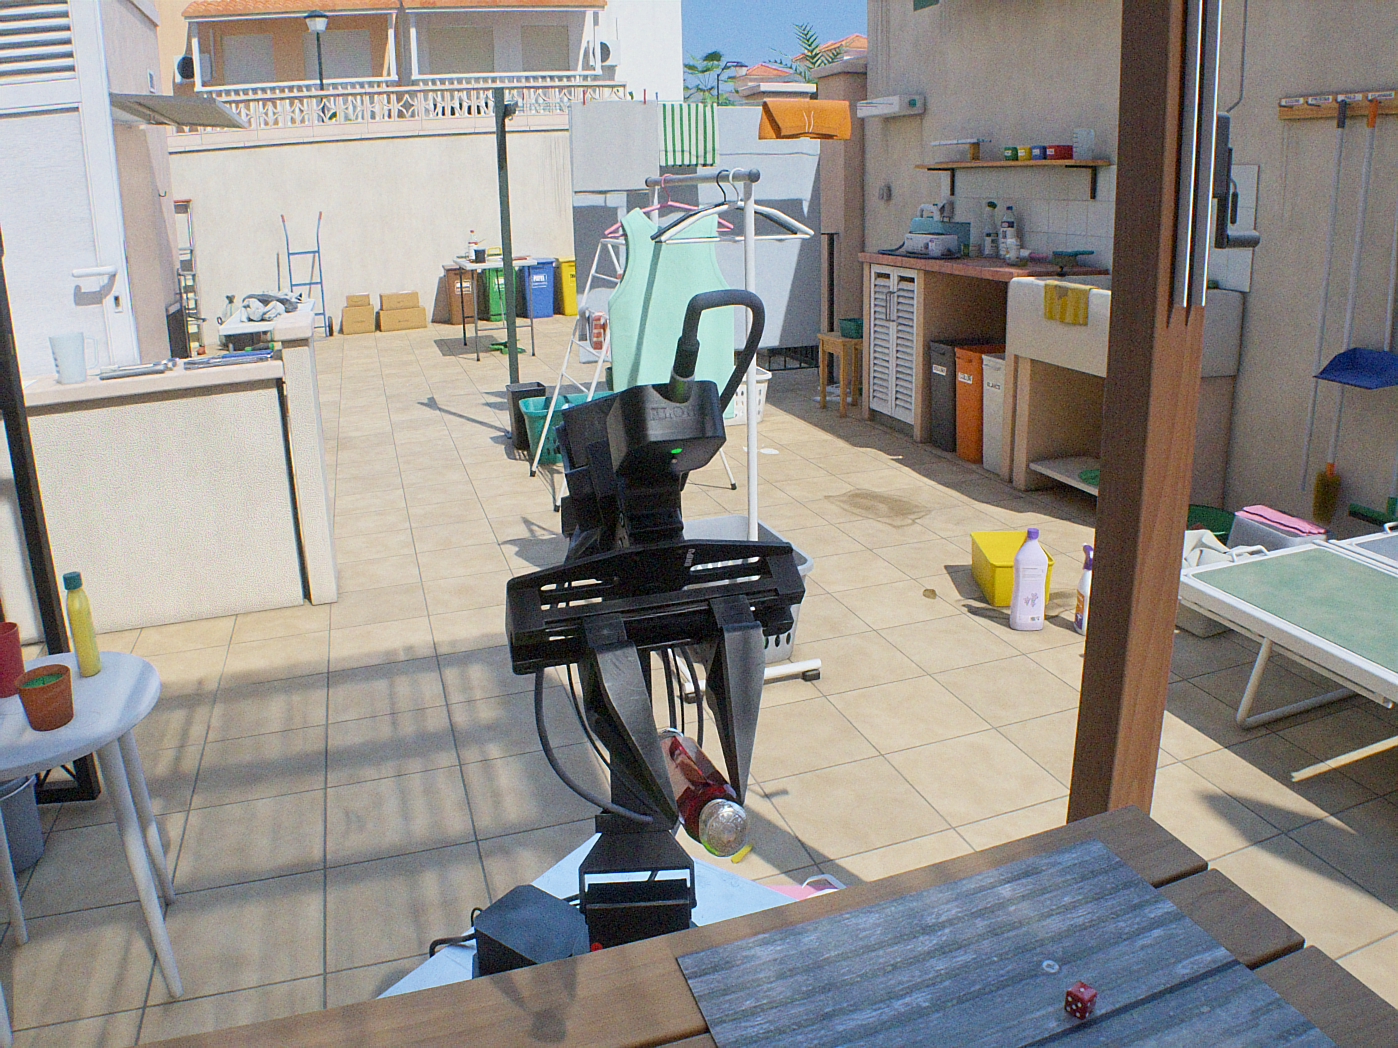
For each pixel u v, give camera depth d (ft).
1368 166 10.329
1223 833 6.838
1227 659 9.410
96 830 7.227
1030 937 2.308
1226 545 11.207
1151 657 4.445
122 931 6.162
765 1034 2.072
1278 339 12.085
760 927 2.404
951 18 18.006
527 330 34.170
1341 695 8.493
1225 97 12.341
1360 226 10.517
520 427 18.047
